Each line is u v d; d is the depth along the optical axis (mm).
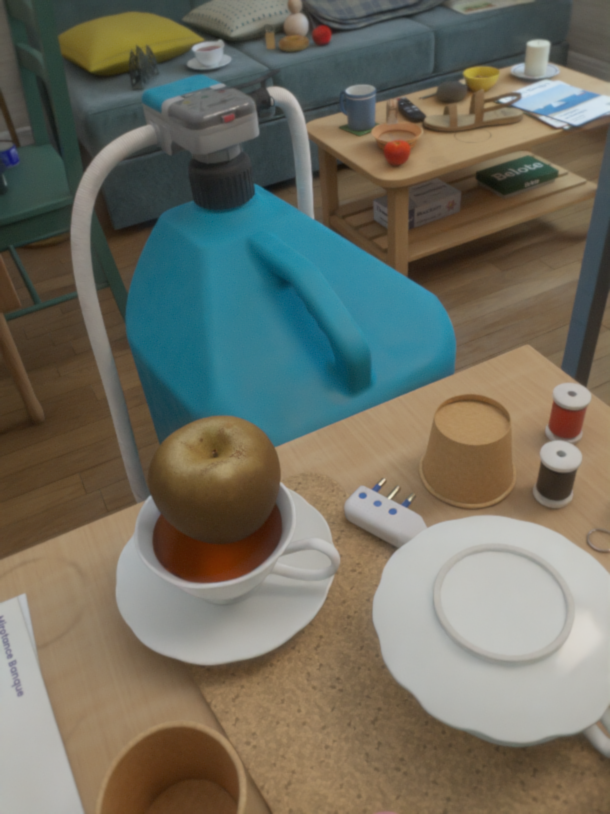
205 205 1053
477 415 533
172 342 1019
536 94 2026
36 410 1752
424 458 571
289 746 411
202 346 974
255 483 420
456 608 401
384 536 505
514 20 2628
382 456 580
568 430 562
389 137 1894
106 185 2308
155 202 2415
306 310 1018
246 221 1057
